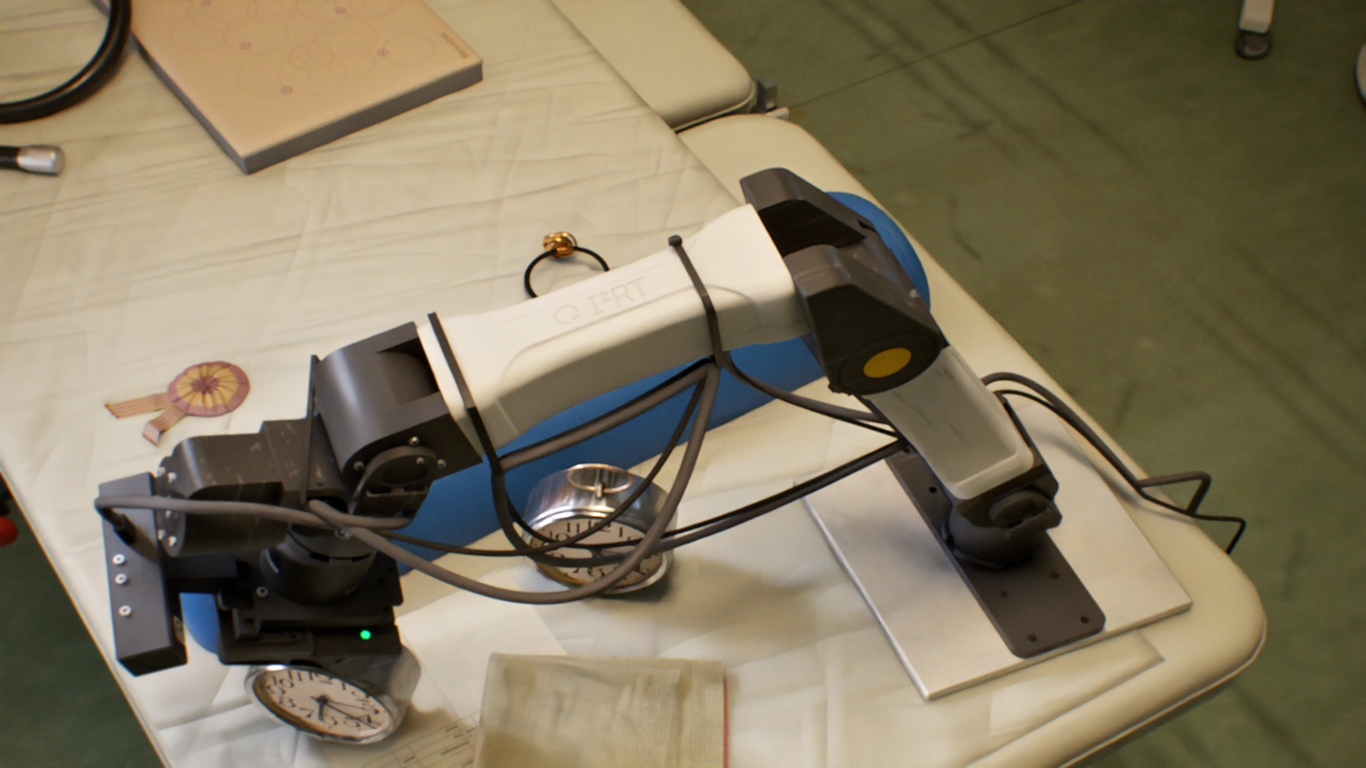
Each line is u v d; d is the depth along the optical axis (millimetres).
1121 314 2386
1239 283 2428
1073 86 2644
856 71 2642
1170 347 2356
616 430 1339
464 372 932
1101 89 2642
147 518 1036
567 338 935
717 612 1298
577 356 933
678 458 1377
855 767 1230
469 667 1262
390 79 1563
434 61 1579
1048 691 1272
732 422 1399
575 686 1245
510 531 1053
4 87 1581
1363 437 2282
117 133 1554
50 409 1378
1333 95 2657
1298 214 2510
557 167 1553
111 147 1544
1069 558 1327
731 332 955
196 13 1602
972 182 2518
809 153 1578
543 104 1598
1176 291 2415
